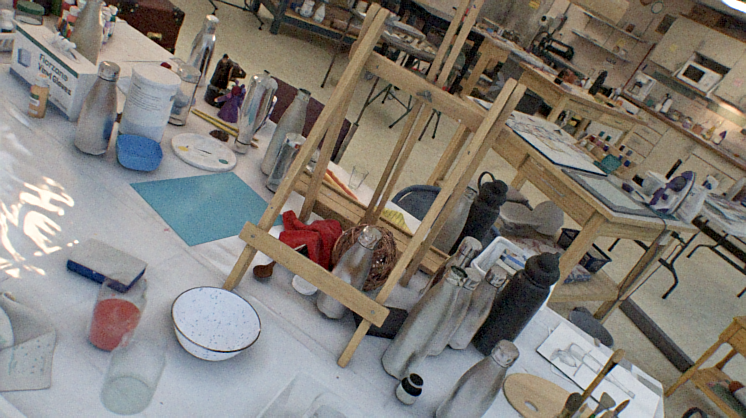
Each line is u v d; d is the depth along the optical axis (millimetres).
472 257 1185
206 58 1775
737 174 6529
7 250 913
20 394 724
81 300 894
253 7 6090
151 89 1265
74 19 1662
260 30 5631
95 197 1124
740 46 6853
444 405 997
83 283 925
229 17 5525
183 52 4146
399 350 1038
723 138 7119
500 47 6958
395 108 5417
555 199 2753
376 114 4978
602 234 2658
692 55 7313
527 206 3599
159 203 1200
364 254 1064
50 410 724
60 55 1294
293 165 1031
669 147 7173
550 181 2785
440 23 5272
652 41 8045
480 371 947
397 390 1022
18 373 743
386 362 1064
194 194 1288
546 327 1501
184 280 1037
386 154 4234
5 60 1421
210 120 1638
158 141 1363
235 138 1629
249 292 1088
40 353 780
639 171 7458
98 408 755
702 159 6846
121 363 829
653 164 7318
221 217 1258
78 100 1299
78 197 1101
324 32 5964
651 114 7395
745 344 2725
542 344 1405
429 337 1009
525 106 6259
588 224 2611
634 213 2631
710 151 6782
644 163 7414
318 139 1037
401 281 1343
